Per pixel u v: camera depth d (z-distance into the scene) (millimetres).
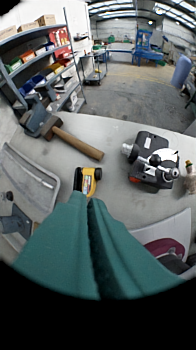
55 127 307
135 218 187
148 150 226
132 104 1679
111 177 250
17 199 194
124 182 241
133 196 220
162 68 2991
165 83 2189
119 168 261
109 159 276
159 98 1784
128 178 246
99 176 220
